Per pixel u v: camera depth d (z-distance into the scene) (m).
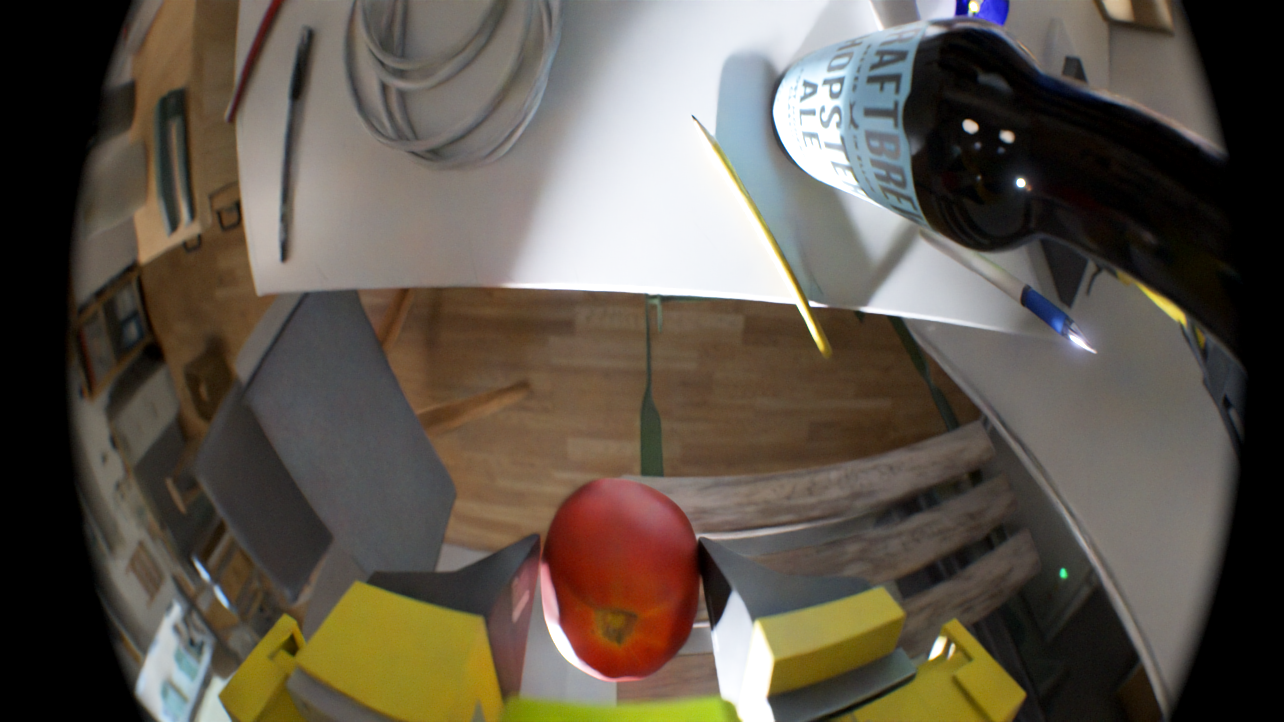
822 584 0.083
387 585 0.066
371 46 0.132
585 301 0.924
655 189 0.189
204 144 0.145
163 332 0.790
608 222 0.195
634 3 0.150
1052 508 0.715
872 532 0.258
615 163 0.183
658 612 0.103
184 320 0.798
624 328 0.957
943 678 0.052
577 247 0.199
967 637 0.058
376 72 0.140
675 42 0.159
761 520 0.274
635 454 1.117
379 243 0.188
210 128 0.149
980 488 0.253
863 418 1.110
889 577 0.233
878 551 0.247
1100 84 0.121
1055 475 0.248
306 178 0.163
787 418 1.089
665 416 1.066
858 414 1.102
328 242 0.183
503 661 0.072
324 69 0.138
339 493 0.316
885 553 0.245
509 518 1.225
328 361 0.349
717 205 0.193
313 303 0.334
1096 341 0.196
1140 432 0.121
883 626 0.062
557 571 0.107
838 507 0.277
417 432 0.529
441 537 0.511
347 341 0.396
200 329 0.837
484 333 0.946
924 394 1.091
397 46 0.140
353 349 0.407
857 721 0.051
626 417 1.063
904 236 0.200
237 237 0.726
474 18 0.145
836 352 1.008
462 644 0.056
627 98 0.170
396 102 0.153
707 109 0.173
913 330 0.587
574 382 1.013
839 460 1.175
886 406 1.098
